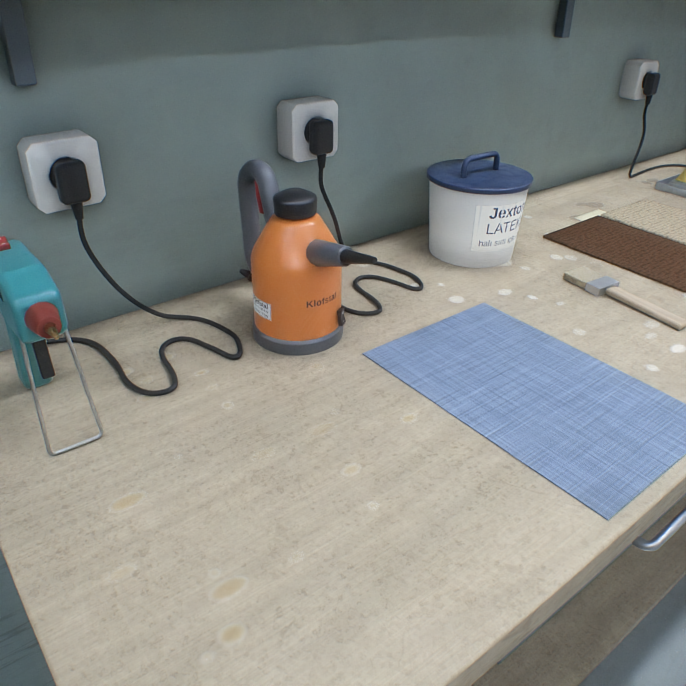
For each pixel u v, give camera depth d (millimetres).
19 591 503
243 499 595
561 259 1082
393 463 641
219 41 818
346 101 984
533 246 1129
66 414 700
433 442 669
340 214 1074
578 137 1417
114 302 883
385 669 452
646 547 678
